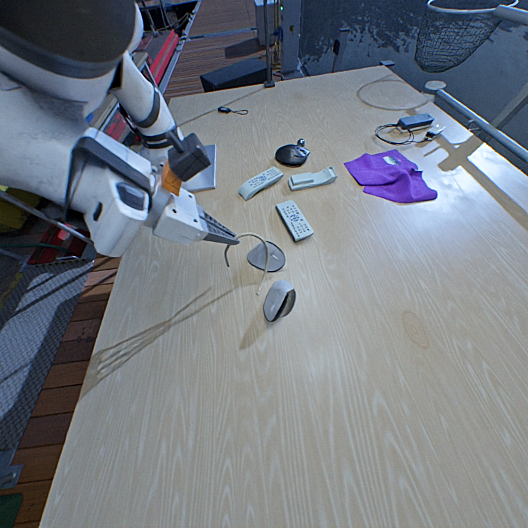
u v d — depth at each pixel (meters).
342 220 0.502
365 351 0.347
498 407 0.295
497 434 0.280
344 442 0.289
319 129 0.733
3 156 0.123
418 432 0.288
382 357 0.340
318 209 0.528
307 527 0.251
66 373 1.151
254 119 0.812
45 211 0.164
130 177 0.159
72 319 1.322
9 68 0.118
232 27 5.216
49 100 0.142
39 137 0.130
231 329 0.385
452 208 0.494
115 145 0.169
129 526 0.263
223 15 6.118
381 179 0.545
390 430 0.292
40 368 1.171
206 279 0.446
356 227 0.487
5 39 0.092
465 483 0.259
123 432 0.315
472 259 0.420
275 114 0.819
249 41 4.408
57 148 0.137
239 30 4.969
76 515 0.272
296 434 0.298
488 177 0.539
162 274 0.462
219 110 0.868
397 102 0.790
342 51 1.870
